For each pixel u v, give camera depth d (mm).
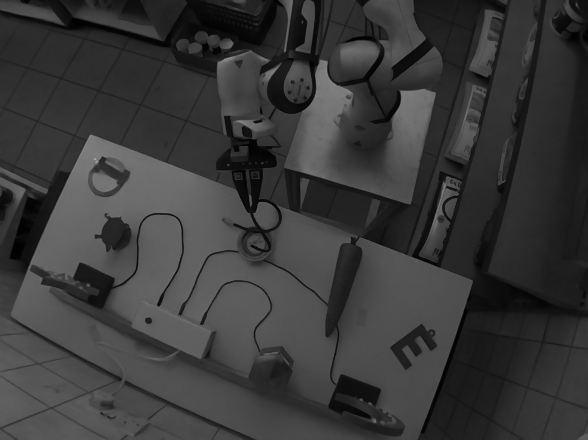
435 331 976
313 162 1145
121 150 1073
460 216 1390
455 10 2197
